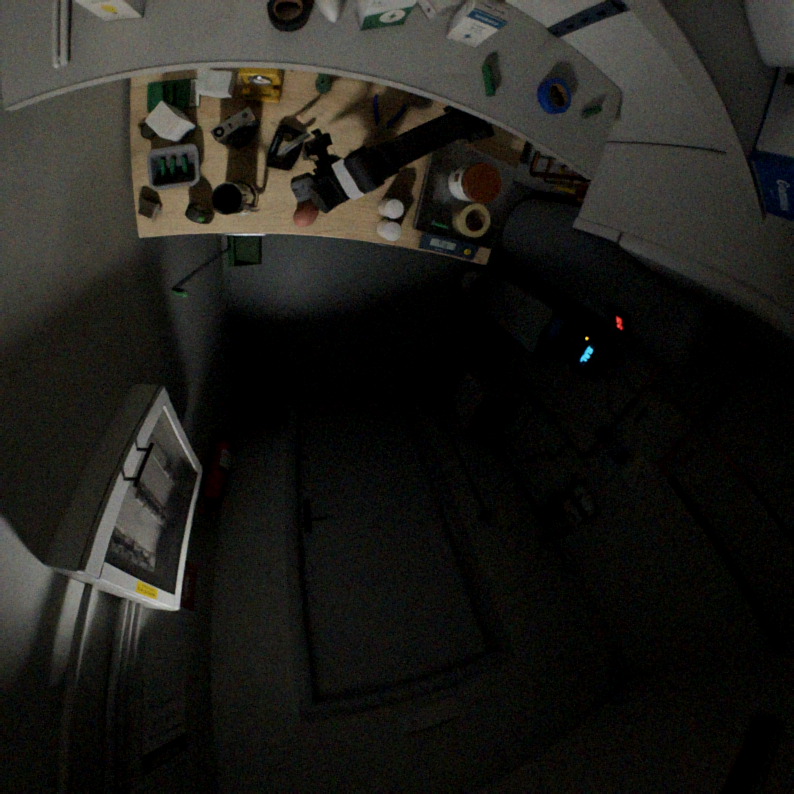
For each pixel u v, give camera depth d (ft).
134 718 0.843
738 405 2.163
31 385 0.860
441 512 5.883
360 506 5.729
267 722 2.081
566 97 0.787
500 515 5.727
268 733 1.956
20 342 0.756
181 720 1.332
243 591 3.545
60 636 0.657
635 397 3.840
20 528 0.660
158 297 2.389
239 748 1.666
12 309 0.668
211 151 1.484
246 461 5.550
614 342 4.398
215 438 4.436
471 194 1.799
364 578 4.514
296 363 6.426
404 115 1.635
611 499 4.334
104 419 1.603
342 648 3.440
